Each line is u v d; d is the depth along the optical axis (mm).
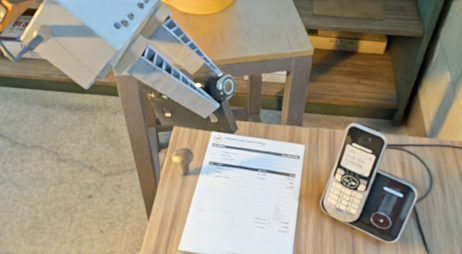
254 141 781
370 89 1812
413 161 756
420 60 1593
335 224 681
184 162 701
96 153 1731
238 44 982
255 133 793
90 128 1810
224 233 669
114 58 415
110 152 1734
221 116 488
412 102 1778
